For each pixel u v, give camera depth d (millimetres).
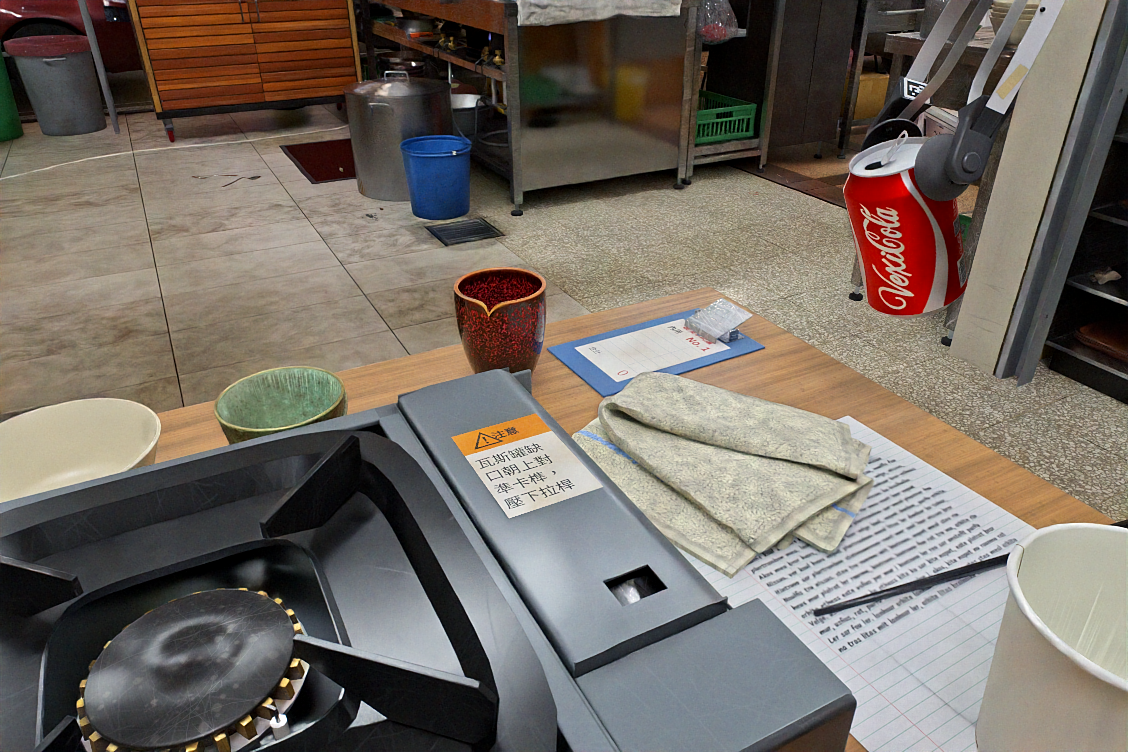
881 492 523
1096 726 289
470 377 475
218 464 409
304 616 412
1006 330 2084
